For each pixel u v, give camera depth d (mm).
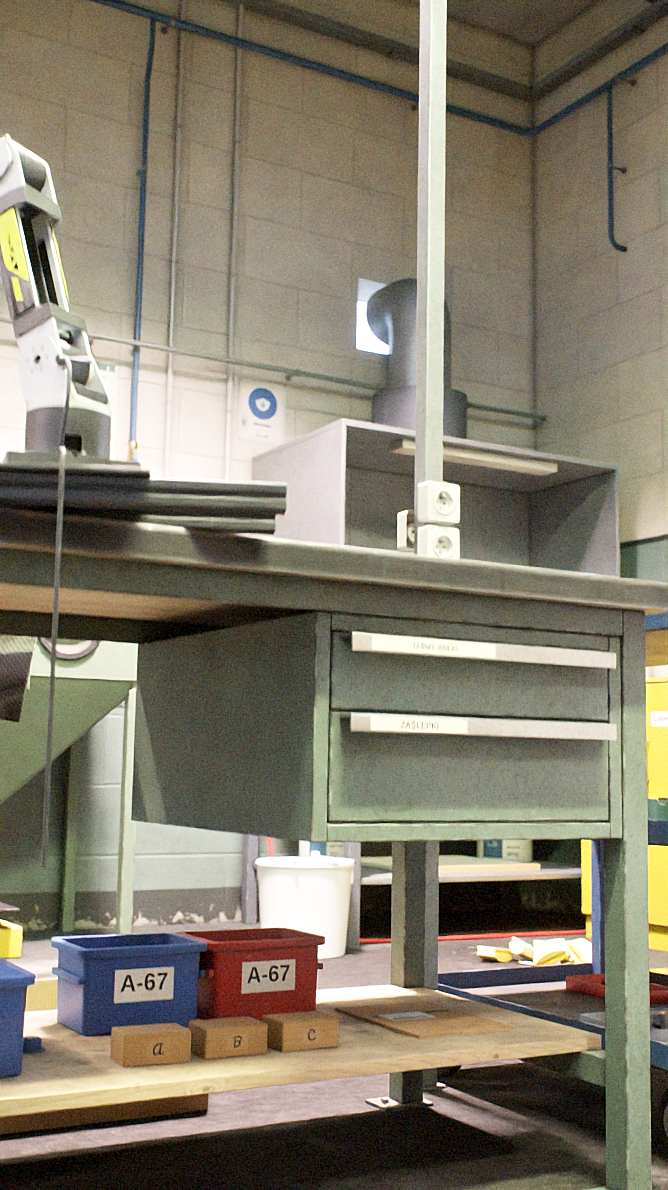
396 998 2227
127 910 4158
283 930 2166
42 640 4089
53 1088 1569
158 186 5145
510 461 5000
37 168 1572
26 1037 1768
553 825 1823
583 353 5695
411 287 5337
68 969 1934
